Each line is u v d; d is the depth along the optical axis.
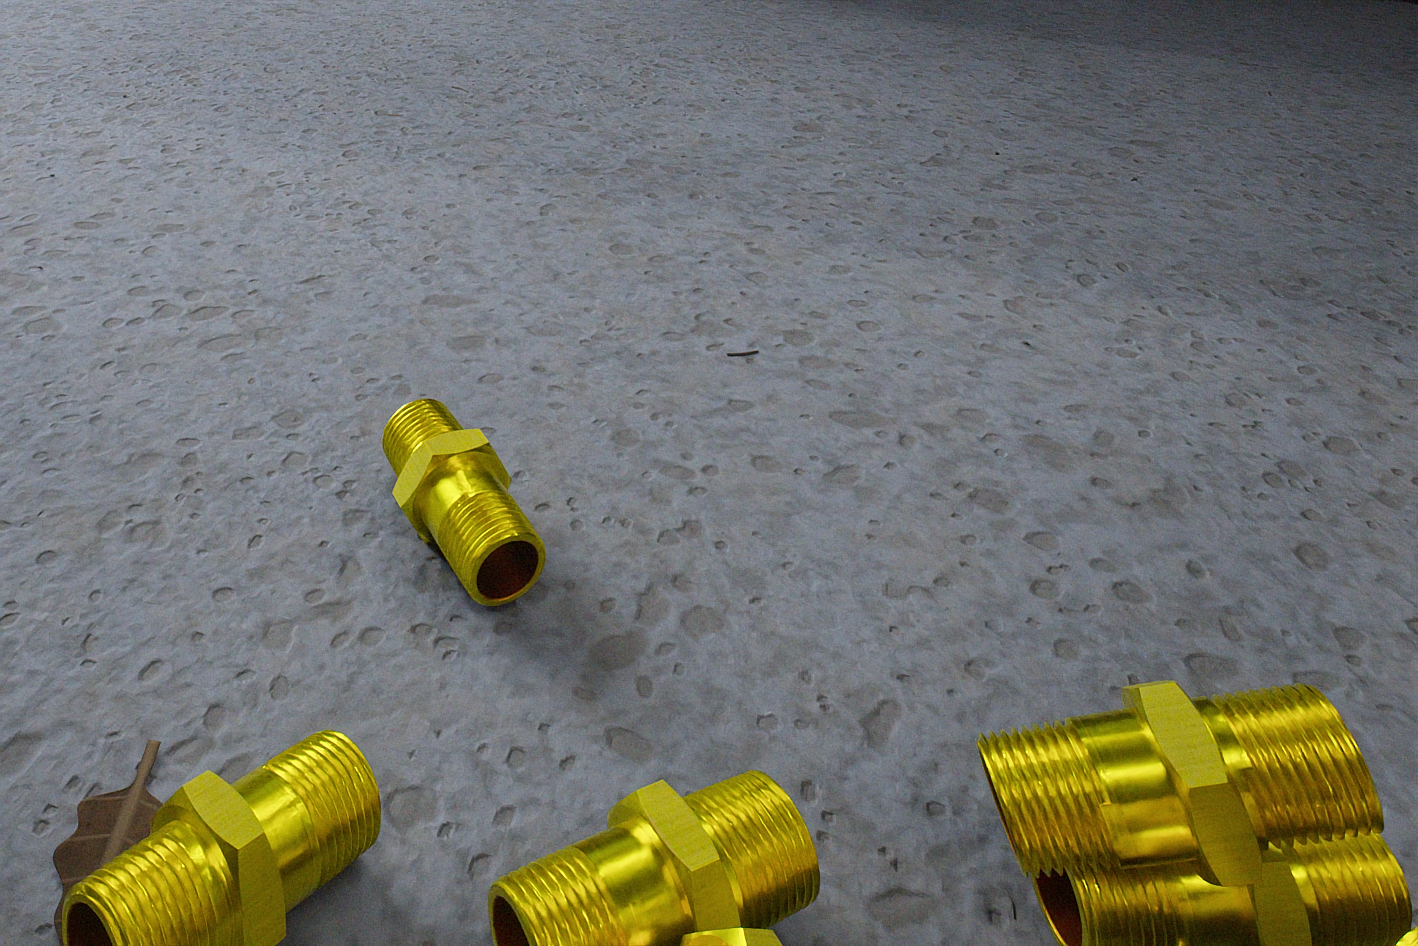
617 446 0.343
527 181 0.527
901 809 0.233
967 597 0.289
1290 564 0.304
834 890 0.217
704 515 0.315
